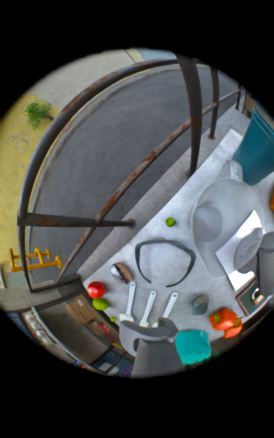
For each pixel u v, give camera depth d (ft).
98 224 1.721
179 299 0.678
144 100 3.443
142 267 0.863
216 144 2.069
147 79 3.909
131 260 0.914
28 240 10.134
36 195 7.819
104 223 1.863
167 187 2.663
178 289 0.702
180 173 2.539
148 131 3.088
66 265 2.069
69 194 4.660
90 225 1.558
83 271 3.765
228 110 1.560
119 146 3.553
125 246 0.952
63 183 5.204
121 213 3.176
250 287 0.343
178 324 0.603
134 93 3.970
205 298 0.517
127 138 3.445
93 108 5.463
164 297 0.738
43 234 6.472
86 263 3.691
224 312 0.366
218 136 2.011
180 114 2.589
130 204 3.077
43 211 6.764
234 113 1.437
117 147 3.590
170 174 2.653
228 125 1.752
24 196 0.511
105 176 3.635
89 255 3.639
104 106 5.119
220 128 1.936
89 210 3.808
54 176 6.297
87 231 1.747
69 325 1.555
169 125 2.761
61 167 5.839
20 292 1.057
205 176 0.710
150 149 2.982
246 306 0.272
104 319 1.993
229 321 0.238
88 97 0.332
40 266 3.516
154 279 0.804
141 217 2.889
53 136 0.418
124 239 3.044
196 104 0.507
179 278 0.718
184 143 2.524
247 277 0.399
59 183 5.526
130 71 0.220
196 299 0.611
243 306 0.300
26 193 0.515
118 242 3.120
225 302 0.462
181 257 0.739
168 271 0.766
